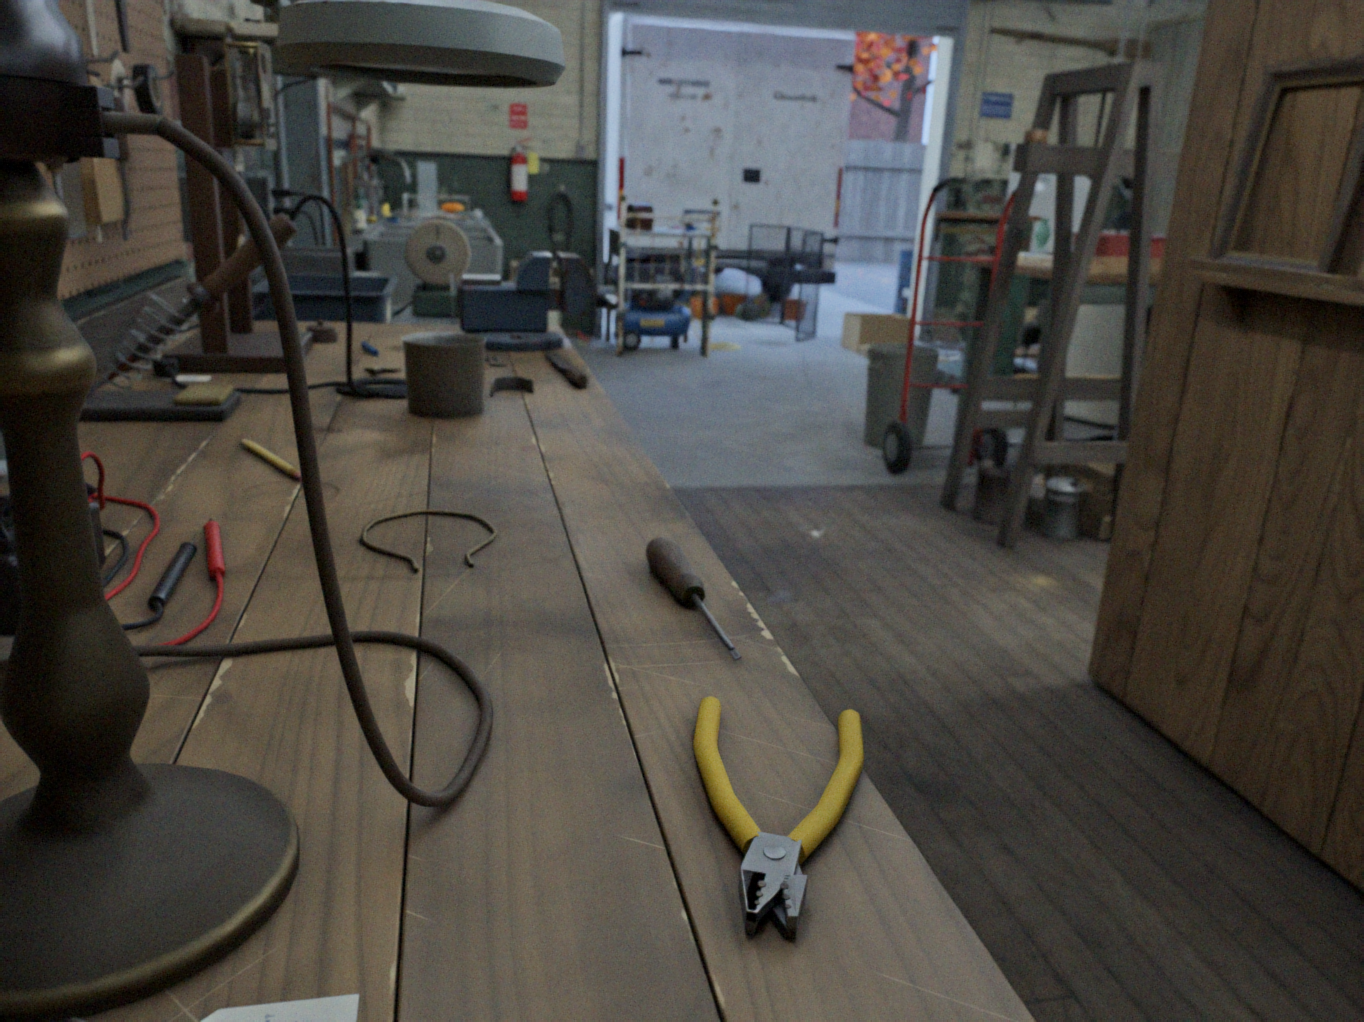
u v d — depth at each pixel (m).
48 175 1.095
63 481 0.335
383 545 0.739
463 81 0.767
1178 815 2.082
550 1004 0.340
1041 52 7.776
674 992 0.347
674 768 0.478
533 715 0.519
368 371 1.313
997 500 3.810
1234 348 2.121
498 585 0.678
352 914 0.376
